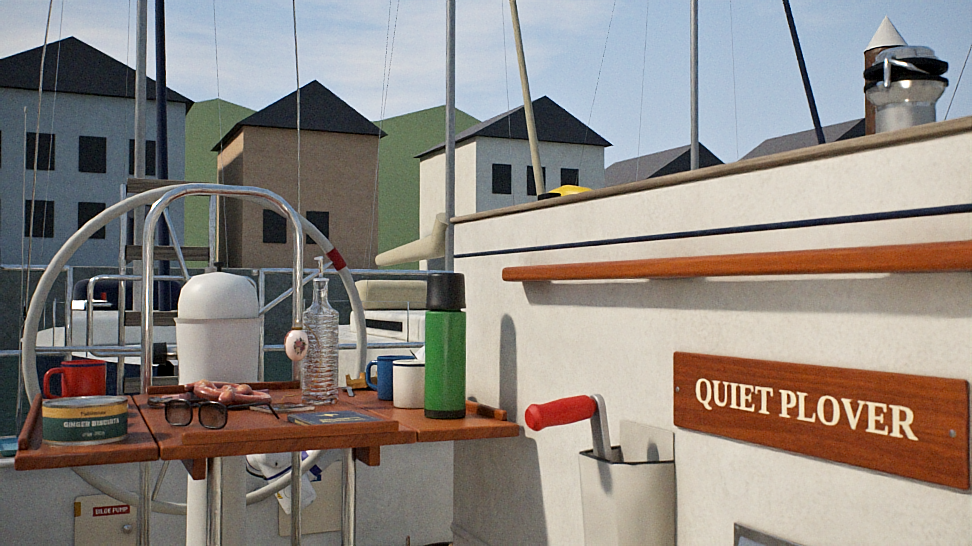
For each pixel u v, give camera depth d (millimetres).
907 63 1156
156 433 1459
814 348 992
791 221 1024
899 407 878
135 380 3415
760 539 1057
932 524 852
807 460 999
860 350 933
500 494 1716
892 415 886
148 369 2031
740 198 1105
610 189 1364
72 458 1289
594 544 1262
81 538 2860
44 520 2826
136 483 2938
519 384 1648
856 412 927
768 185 1061
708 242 1160
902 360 886
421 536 3335
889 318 901
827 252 909
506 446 1695
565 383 1494
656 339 1262
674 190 1228
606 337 1380
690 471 1188
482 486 1792
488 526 1764
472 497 1836
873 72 1212
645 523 1205
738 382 1092
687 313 1198
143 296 2033
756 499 1073
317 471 2717
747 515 1087
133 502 2288
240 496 2169
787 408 1017
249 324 2159
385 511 3281
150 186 3404
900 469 877
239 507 2165
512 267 1571
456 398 1639
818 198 989
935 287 853
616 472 1201
